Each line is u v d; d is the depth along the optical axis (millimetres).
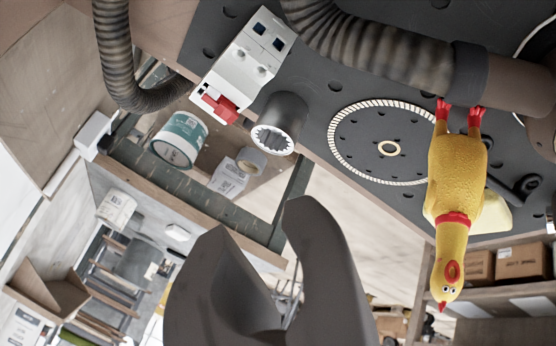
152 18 274
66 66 391
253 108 329
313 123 314
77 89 473
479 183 176
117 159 776
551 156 167
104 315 2916
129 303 2344
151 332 9879
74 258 1344
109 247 2418
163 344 103
